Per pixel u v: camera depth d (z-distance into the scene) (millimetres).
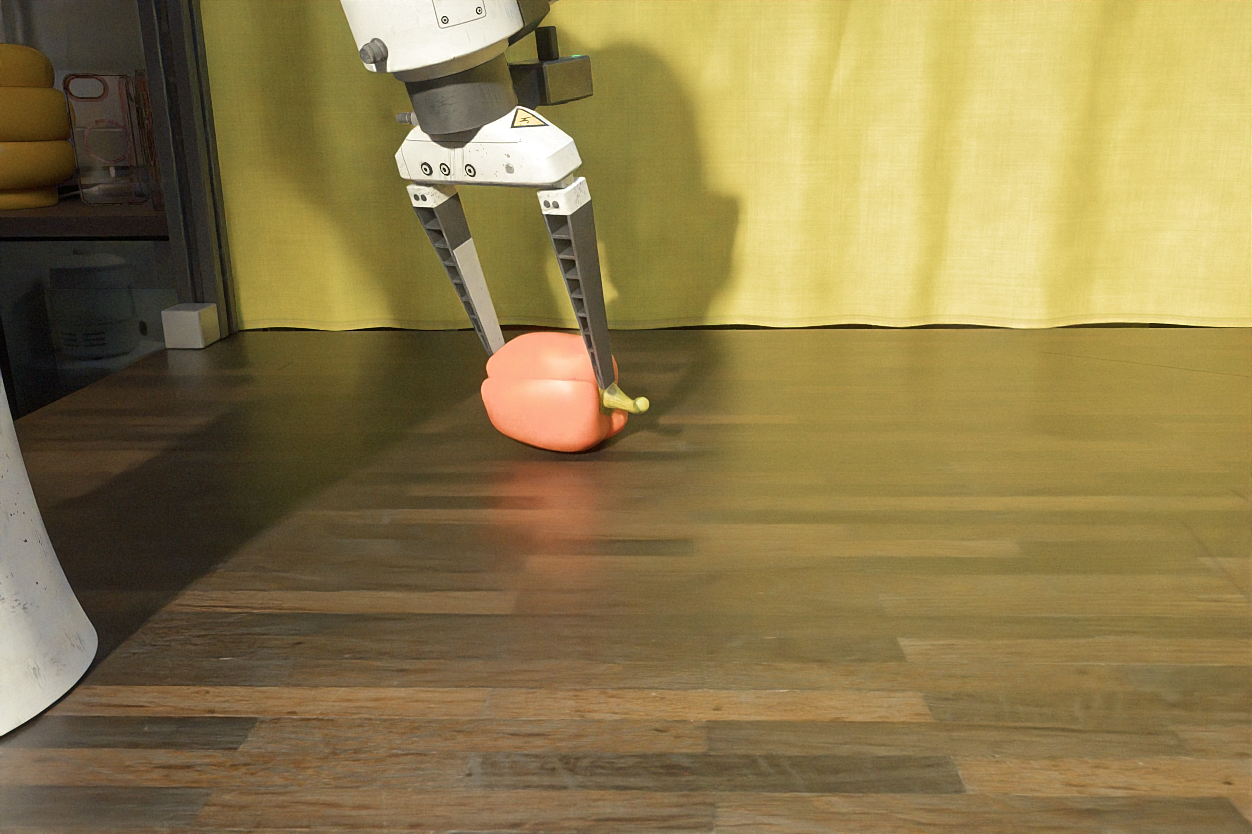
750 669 394
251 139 989
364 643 417
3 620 361
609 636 420
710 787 326
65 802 322
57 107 1193
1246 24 929
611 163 972
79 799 323
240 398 780
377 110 977
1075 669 392
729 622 431
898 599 450
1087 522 531
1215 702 370
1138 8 937
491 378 637
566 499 570
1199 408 729
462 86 523
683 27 943
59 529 535
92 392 801
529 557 496
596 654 407
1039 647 408
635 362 880
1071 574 472
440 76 516
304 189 993
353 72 965
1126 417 710
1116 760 337
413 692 381
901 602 447
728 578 471
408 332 1010
